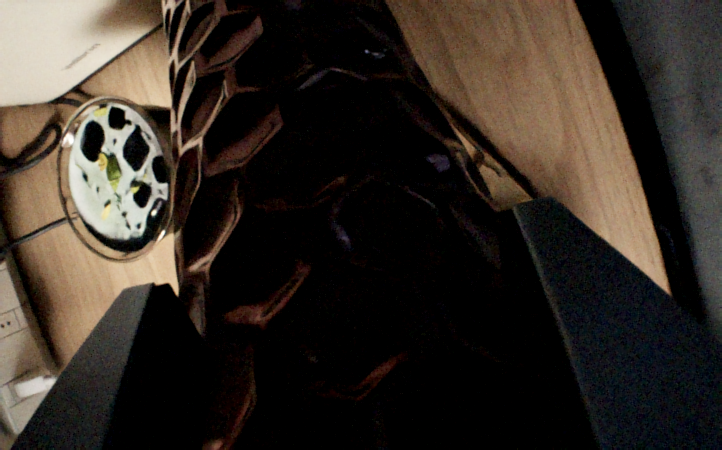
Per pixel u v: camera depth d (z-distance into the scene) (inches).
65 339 23.43
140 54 18.69
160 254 20.18
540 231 2.22
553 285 1.98
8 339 21.01
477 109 15.16
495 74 14.76
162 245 20.05
